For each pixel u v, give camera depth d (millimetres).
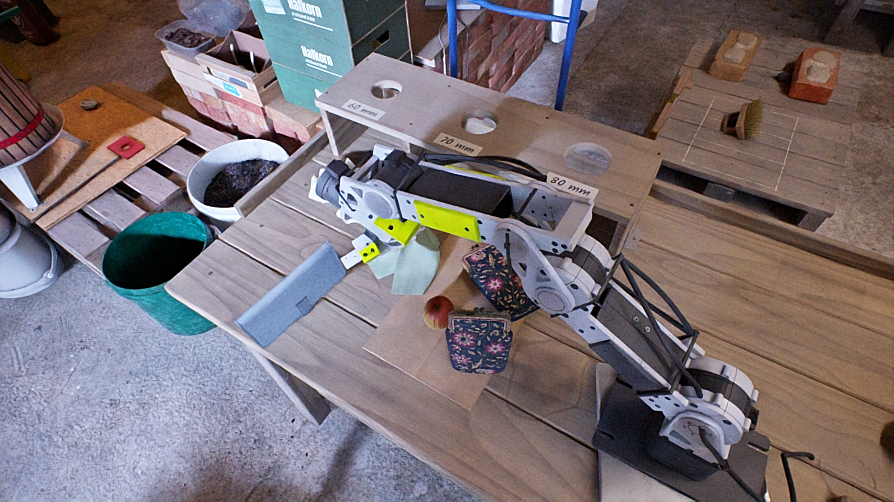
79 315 1836
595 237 934
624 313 557
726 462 566
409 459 1466
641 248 913
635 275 877
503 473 686
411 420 737
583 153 2248
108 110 2134
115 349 1741
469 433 722
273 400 1598
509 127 910
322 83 1648
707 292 849
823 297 833
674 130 1640
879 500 648
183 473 1474
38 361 1727
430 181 575
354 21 1421
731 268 877
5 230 1788
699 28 2843
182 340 1750
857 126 2268
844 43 2675
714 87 1771
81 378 1680
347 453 1485
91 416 1596
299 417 1559
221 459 1493
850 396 730
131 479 1471
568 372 772
